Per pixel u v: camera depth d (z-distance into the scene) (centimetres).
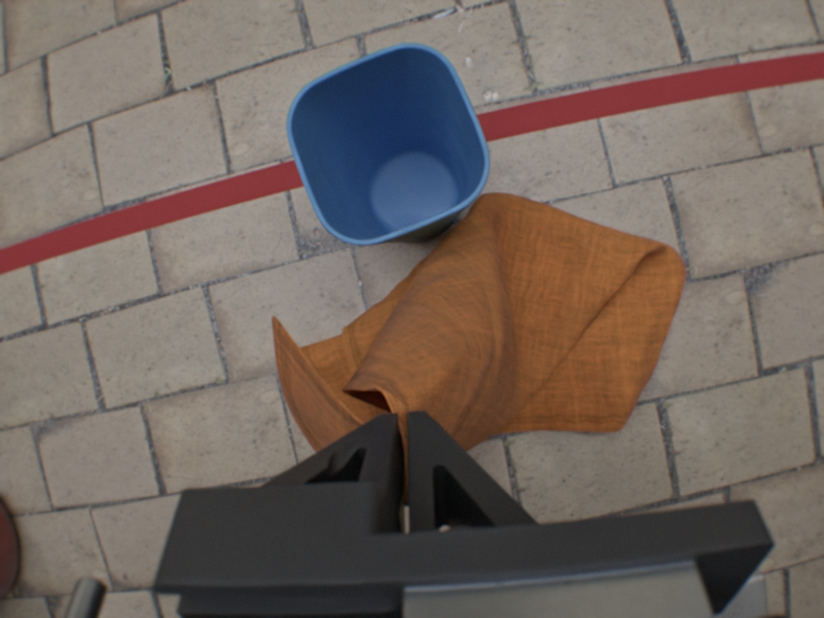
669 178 27.0
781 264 26.5
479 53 27.8
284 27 28.9
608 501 27.9
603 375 26.2
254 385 29.8
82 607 7.3
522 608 6.7
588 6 27.1
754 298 26.8
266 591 7.2
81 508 31.3
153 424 30.5
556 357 26.8
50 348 31.1
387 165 28.2
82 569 31.5
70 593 31.7
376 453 10.6
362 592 7.2
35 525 31.7
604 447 27.9
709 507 7.2
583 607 6.6
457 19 27.9
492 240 23.3
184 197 29.8
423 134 25.7
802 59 25.9
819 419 26.5
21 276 31.2
